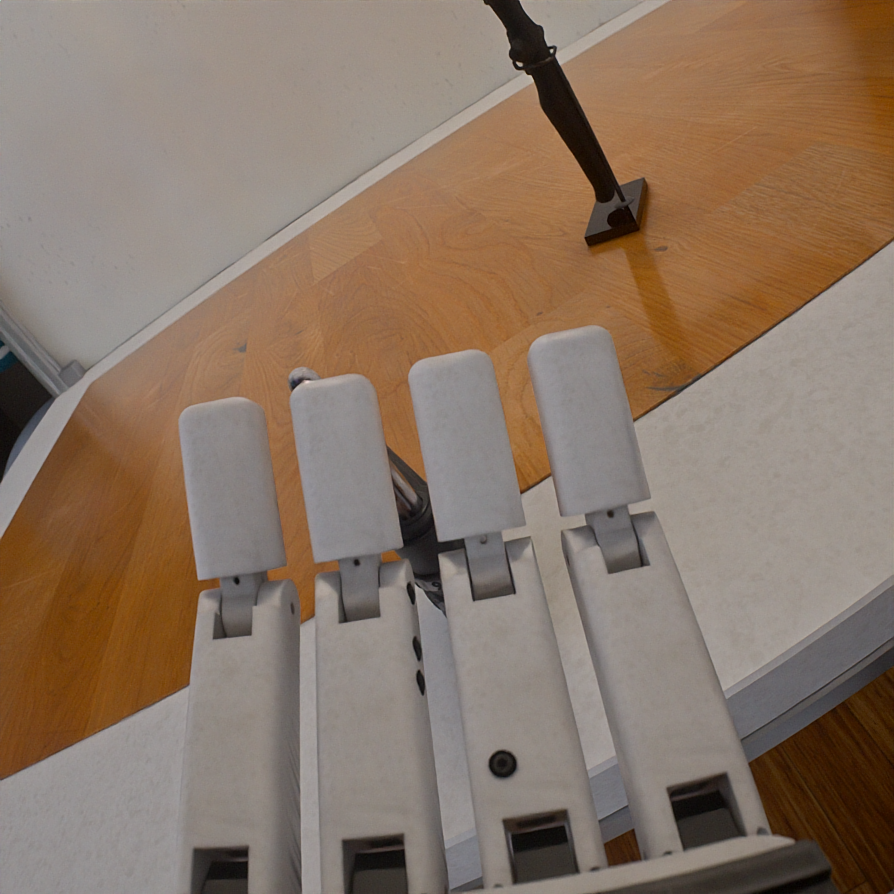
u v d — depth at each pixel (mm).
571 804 70
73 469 599
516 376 306
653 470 216
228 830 74
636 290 305
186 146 886
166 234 932
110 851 203
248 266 877
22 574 462
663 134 438
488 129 732
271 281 724
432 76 901
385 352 408
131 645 303
